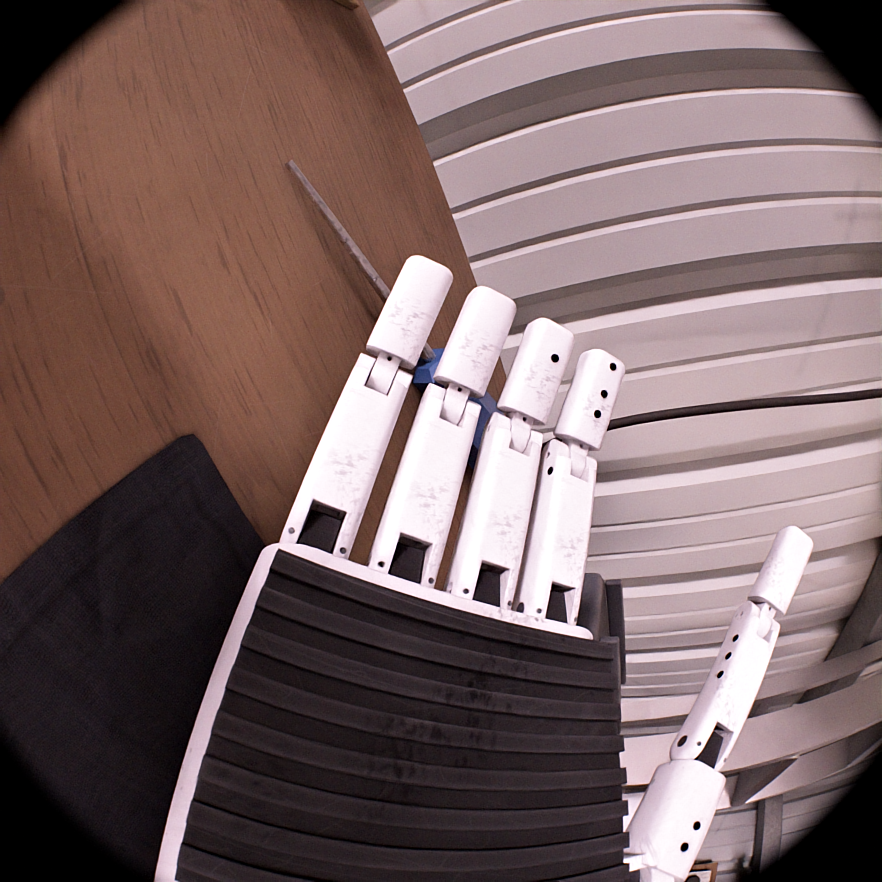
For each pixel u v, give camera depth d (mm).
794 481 337
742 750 292
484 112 290
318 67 129
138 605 60
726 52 172
